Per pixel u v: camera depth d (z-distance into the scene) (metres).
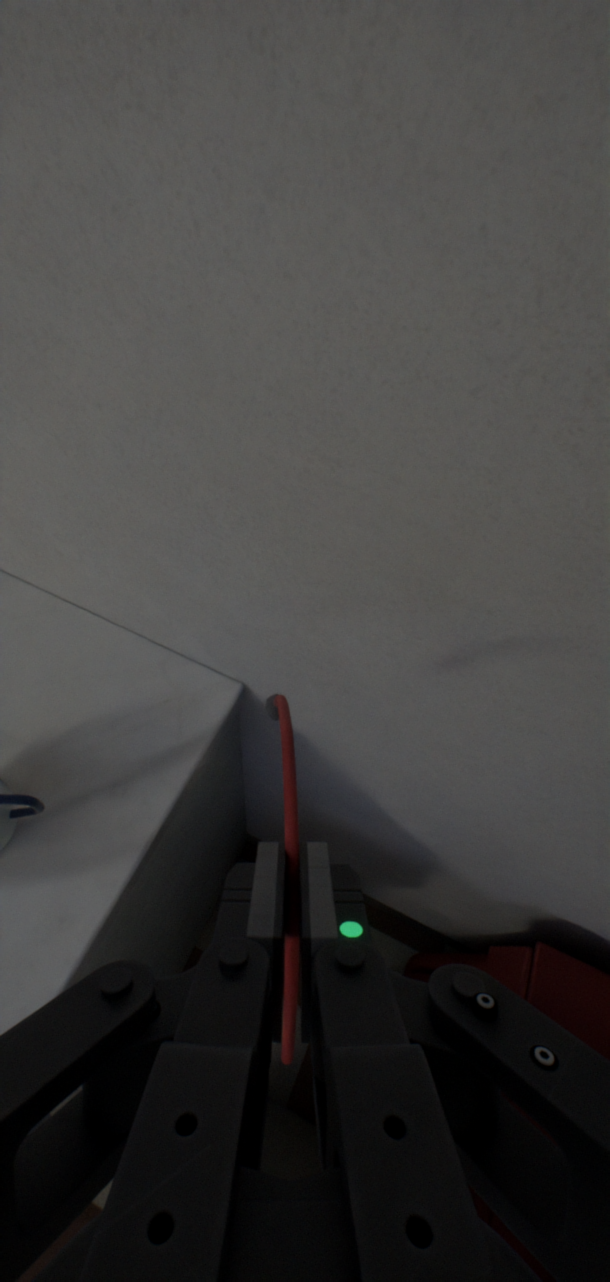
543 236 0.138
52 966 0.350
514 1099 0.069
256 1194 0.057
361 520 0.250
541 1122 0.066
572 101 0.117
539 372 0.164
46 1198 0.071
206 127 0.152
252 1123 0.068
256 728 0.556
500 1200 0.072
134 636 0.490
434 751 0.410
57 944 0.357
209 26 0.135
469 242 0.146
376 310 0.171
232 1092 0.061
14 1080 0.067
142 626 0.475
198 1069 0.064
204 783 0.523
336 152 0.143
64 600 0.508
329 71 0.131
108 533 0.368
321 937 0.095
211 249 0.179
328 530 0.265
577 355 0.156
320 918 0.100
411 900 0.921
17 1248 0.065
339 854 0.881
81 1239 0.053
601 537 0.200
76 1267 0.050
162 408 0.249
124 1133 0.079
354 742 0.467
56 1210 0.069
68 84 0.159
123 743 0.435
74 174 0.180
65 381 0.264
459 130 0.129
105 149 0.169
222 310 0.195
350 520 0.253
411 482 0.219
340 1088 0.062
